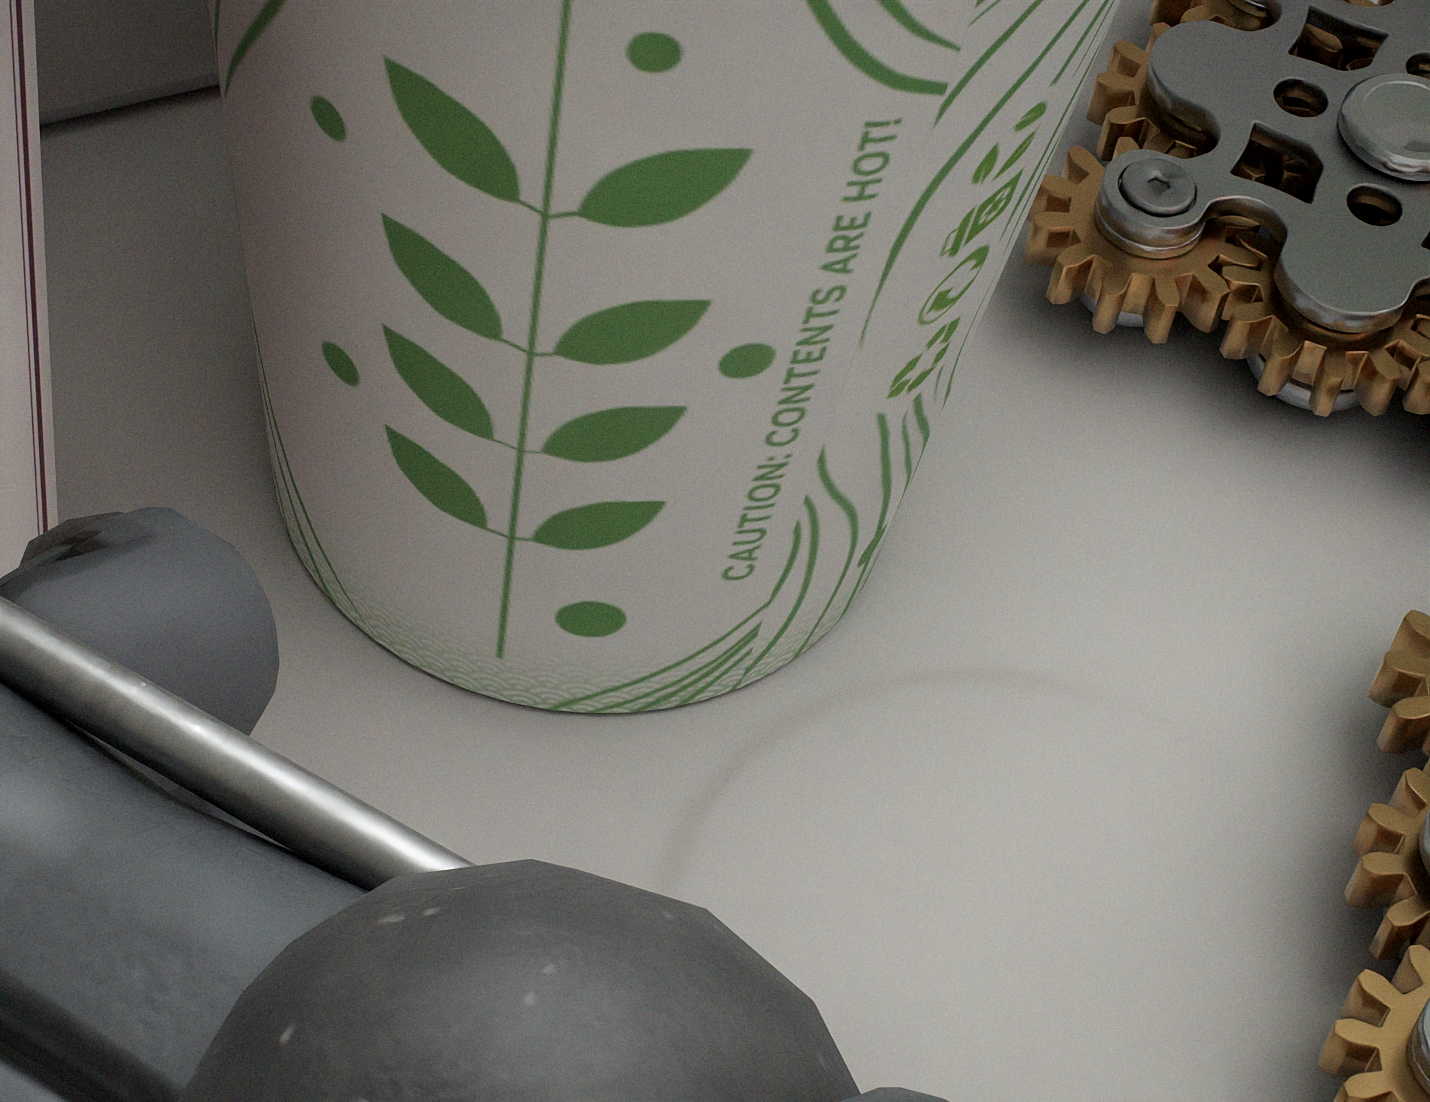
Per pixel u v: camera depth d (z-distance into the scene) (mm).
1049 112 233
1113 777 279
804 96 213
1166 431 304
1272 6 320
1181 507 298
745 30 207
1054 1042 263
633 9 205
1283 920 272
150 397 293
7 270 201
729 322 232
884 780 276
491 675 273
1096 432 303
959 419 302
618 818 271
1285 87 312
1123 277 299
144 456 288
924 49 213
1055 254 304
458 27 211
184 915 85
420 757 272
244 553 283
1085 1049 262
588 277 228
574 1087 77
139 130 312
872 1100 80
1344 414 308
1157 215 299
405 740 273
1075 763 280
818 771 276
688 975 81
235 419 292
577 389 238
